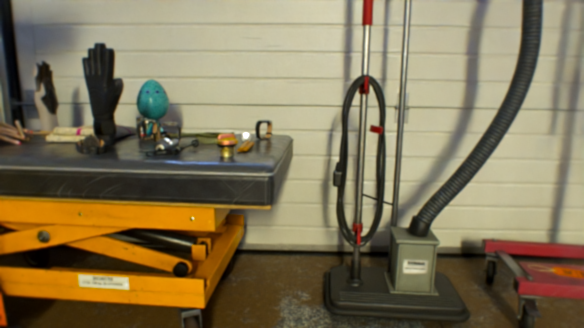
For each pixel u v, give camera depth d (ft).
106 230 3.059
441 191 3.818
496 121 3.638
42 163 2.748
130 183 2.702
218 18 4.774
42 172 2.745
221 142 2.851
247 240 5.332
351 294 3.864
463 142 4.990
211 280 3.206
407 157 5.061
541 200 5.111
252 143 3.413
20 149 3.143
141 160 2.738
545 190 5.083
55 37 4.869
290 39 4.800
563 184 5.074
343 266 4.497
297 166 5.111
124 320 3.724
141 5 4.767
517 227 5.193
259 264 4.982
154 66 4.908
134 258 3.215
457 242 5.257
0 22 4.699
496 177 5.067
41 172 2.745
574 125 4.907
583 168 5.012
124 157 2.828
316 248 5.320
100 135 3.340
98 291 3.069
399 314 3.662
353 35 4.770
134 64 4.910
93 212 2.830
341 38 4.781
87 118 5.062
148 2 4.758
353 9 4.711
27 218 2.884
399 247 3.817
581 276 3.672
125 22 4.812
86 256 5.131
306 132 5.030
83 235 3.084
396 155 4.096
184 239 3.739
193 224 2.784
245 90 4.937
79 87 4.985
